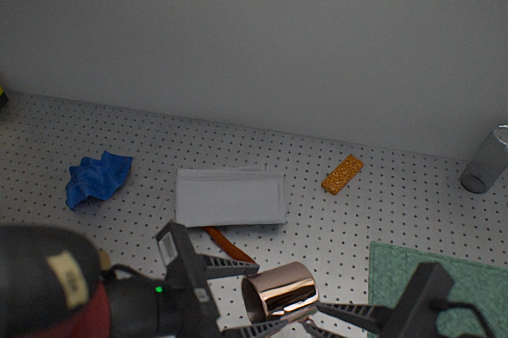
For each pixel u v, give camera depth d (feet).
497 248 2.793
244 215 2.772
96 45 3.186
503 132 2.704
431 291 1.290
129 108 3.693
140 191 3.143
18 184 3.208
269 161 3.297
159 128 3.545
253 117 3.420
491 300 2.564
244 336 1.612
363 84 2.902
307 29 2.661
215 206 2.816
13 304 0.853
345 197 3.071
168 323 1.497
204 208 2.816
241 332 1.623
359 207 3.015
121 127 3.562
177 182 2.882
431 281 1.301
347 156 3.256
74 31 3.125
